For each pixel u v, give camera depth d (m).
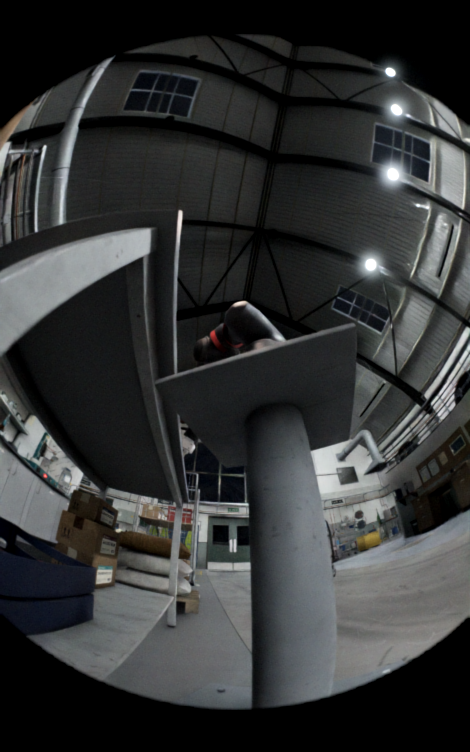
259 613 0.133
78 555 0.433
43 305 0.093
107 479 0.963
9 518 0.805
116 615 0.218
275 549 0.193
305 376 0.336
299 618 0.109
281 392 0.359
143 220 0.257
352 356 0.310
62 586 0.128
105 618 0.173
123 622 0.190
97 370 0.451
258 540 0.216
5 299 0.058
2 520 0.187
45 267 0.084
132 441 0.654
